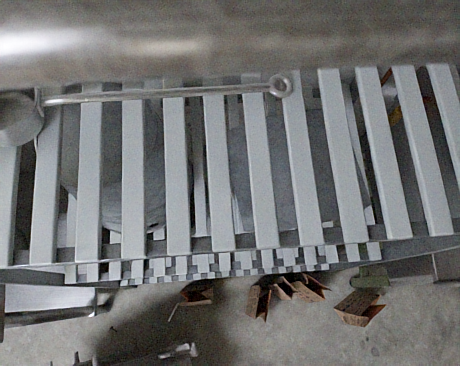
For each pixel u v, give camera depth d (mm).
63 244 1466
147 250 441
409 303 1624
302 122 477
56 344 1555
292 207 895
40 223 436
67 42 67
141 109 479
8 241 429
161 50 69
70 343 1558
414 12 68
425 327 1596
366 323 1348
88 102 445
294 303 1617
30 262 423
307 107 1017
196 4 66
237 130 978
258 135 471
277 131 945
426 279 1020
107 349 1555
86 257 426
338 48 72
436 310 1617
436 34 71
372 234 450
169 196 447
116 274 885
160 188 753
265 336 1579
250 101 484
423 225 455
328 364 1551
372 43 72
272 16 67
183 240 432
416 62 79
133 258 429
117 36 67
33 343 1554
